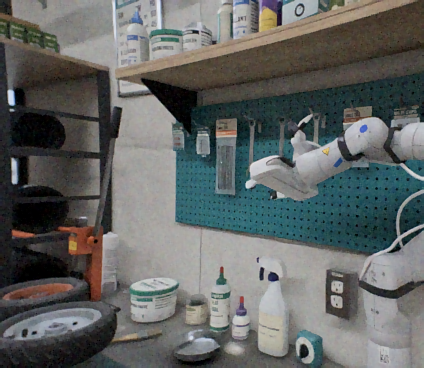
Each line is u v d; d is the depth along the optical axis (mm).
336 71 1030
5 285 1482
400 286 799
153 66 1137
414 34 811
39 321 990
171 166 1494
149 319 1291
